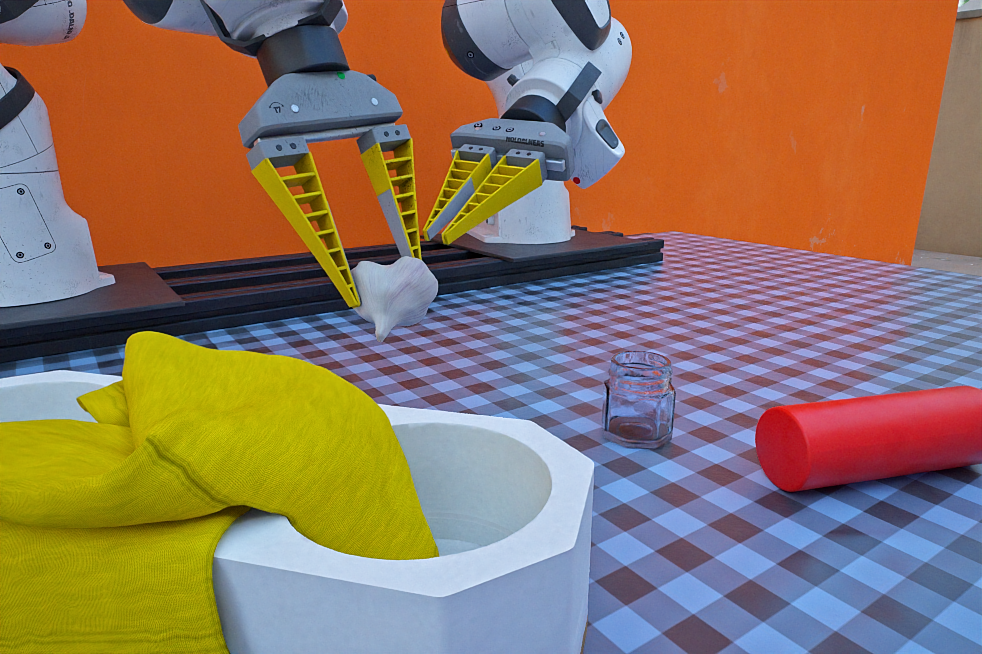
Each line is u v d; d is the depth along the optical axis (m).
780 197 2.229
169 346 0.355
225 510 0.241
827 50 2.188
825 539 0.382
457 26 0.711
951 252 5.733
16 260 0.717
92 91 1.049
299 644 0.224
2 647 0.236
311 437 0.259
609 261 1.143
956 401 0.443
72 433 0.282
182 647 0.222
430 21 1.353
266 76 0.485
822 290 0.992
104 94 1.060
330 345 0.736
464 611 0.209
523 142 0.609
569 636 0.239
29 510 0.222
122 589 0.222
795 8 2.038
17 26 0.707
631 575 0.351
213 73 1.144
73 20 0.759
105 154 1.079
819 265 1.181
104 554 0.225
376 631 0.214
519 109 0.633
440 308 0.893
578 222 1.721
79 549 0.229
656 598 0.334
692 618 0.320
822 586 0.343
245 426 0.244
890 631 0.311
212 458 0.226
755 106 2.036
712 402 0.578
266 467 0.238
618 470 0.461
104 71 1.052
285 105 0.461
